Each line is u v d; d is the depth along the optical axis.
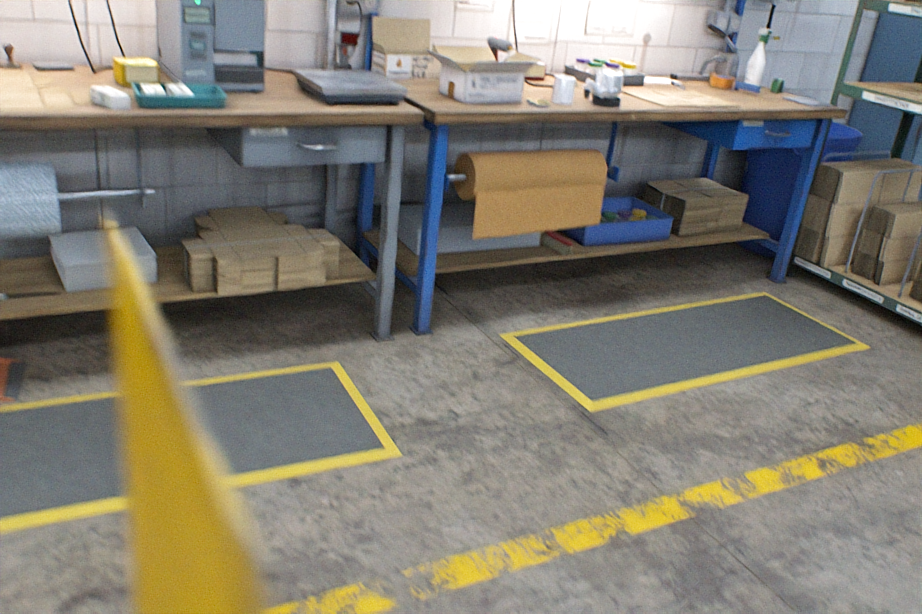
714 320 3.676
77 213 3.199
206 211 3.433
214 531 0.243
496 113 2.977
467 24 3.636
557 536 2.266
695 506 2.452
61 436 2.428
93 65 2.976
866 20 4.790
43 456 2.336
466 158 3.163
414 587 2.039
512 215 3.268
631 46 4.093
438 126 2.946
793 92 4.752
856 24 3.813
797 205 4.050
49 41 2.920
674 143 4.487
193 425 0.258
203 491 0.252
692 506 2.450
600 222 3.958
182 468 0.283
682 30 4.200
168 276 3.047
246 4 2.693
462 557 2.153
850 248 4.141
